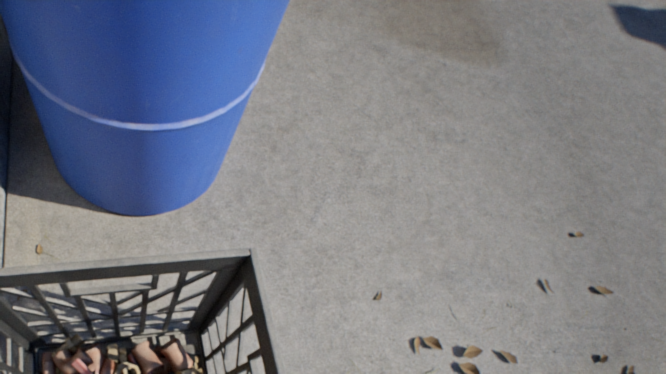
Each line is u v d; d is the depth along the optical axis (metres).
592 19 0.953
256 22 0.361
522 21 0.925
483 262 0.693
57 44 0.363
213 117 0.458
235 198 0.688
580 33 0.931
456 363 0.625
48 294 0.600
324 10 0.873
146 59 0.357
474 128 0.797
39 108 0.504
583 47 0.915
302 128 0.755
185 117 0.439
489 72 0.857
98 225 0.646
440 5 0.917
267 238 0.668
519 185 0.759
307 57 0.819
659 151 0.825
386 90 0.809
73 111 0.441
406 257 0.681
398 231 0.697
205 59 0.370
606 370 0.646
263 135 0.740
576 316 0.674
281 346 0.607
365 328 0.630
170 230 0.655
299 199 0.700
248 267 0.341
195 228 0.661
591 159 0.799
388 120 0.782
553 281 0.693
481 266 0.689
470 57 0.867
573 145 0.808
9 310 0.391
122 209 0.630
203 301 0.452
